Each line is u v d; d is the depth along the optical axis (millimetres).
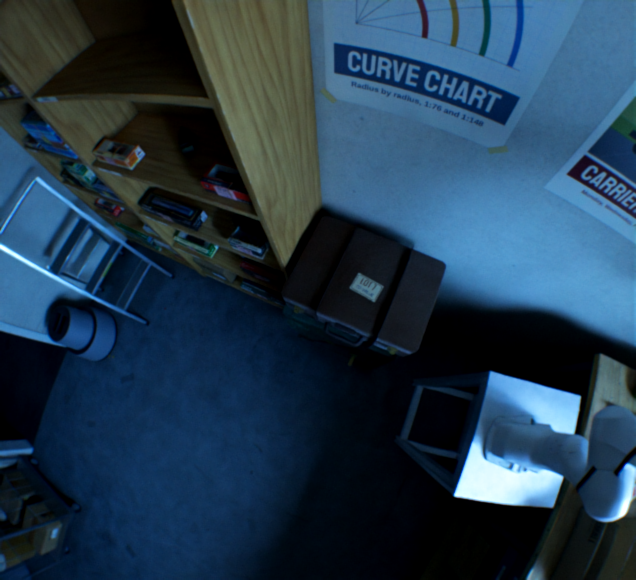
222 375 1670
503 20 289
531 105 400
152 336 1760
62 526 1127
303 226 956
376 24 391
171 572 1205
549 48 289
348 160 784
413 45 404
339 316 868
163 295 1856
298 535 1331
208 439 1538
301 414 1585
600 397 716
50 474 1391
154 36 485
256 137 480
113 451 1491
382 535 1315
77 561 1148
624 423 350
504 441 641
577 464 435
